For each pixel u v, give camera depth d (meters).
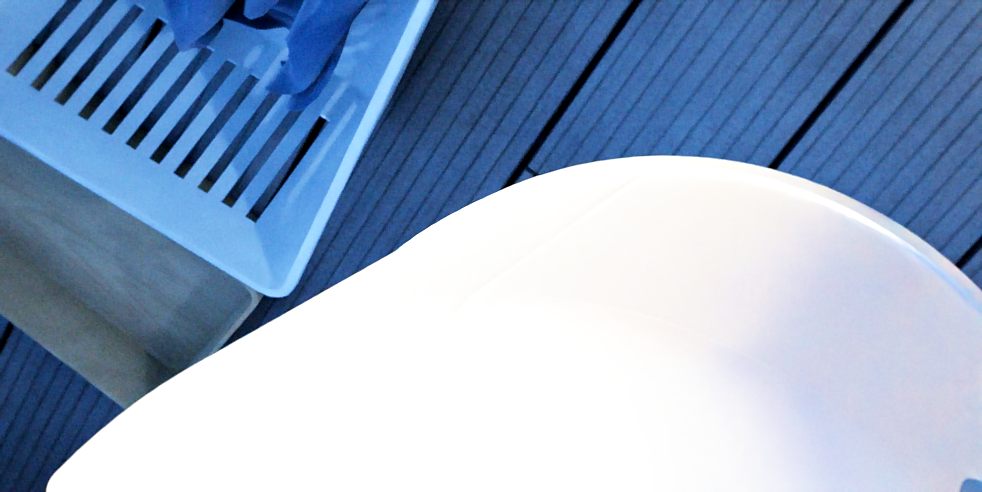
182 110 1.853
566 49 1.812
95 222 2.126
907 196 1.771
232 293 2.112
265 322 2.125
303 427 0.143
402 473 0.138
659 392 0.145
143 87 2.009
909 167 1.755
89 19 1.986
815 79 1.740
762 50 1.743
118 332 2.194
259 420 0.145
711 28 1.749
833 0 1.694
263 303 2.111
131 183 1.803
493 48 1.839
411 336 0.150
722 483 0.140
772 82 1.757
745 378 0.151
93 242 2.143
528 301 0.155
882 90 1.723
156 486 0.144
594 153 1.862
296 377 0.148
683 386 0.147
